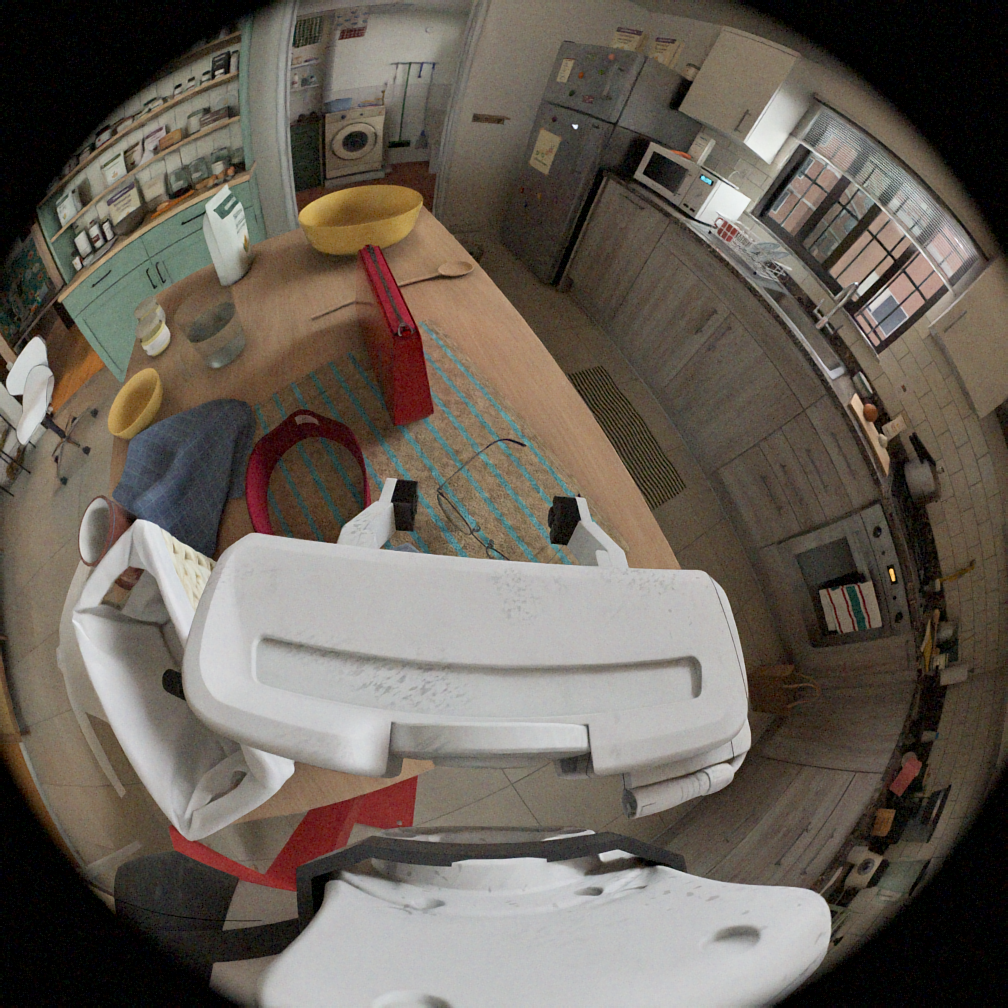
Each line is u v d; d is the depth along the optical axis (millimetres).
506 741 66
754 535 1407
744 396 1202
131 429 269
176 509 285
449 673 90
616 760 75
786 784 762
